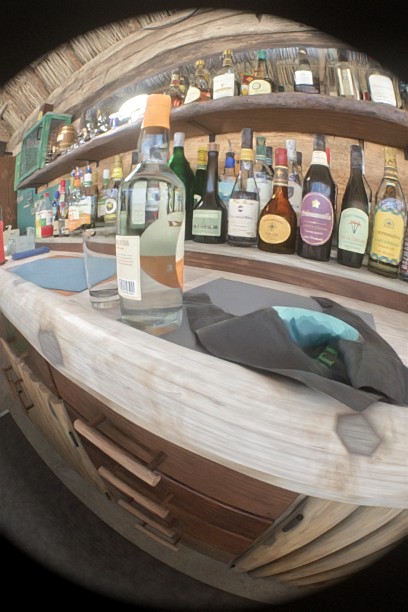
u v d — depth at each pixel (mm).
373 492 82
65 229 985
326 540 185
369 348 185
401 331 320
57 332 199
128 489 325
